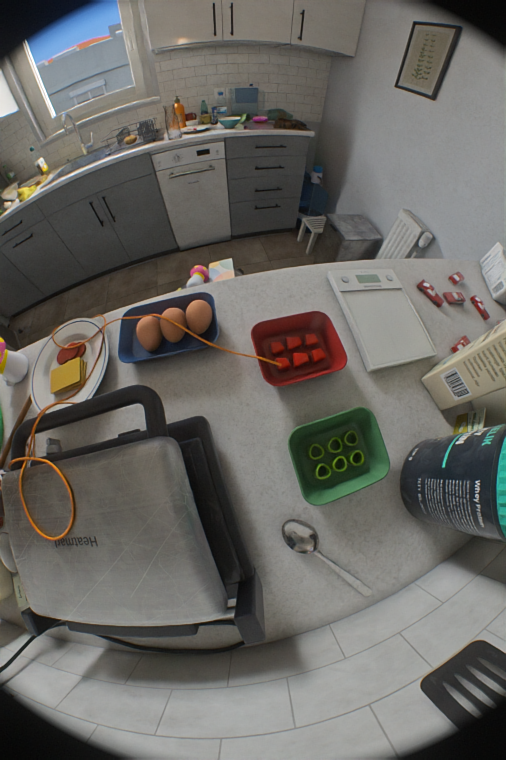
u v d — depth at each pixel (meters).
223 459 0.292
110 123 0.810
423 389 0.336
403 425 0.313
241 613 0.137
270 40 0.449
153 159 0.877
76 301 1.480
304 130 0.902
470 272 0.471
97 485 0.165
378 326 0.357
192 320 0.318
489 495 0.129
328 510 0.270
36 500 0.151
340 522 0.263
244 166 1.083
